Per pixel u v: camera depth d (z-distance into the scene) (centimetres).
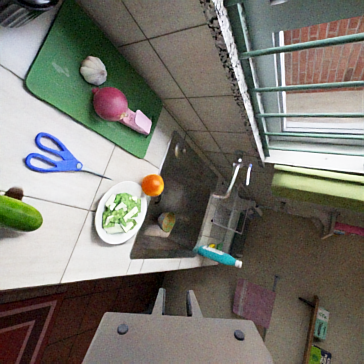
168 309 215.9
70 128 44.2
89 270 55.0
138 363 9.6
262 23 45.0
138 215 66.0
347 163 76.2
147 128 57.3
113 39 48.5
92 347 10.1
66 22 39.1
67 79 41.0
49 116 40.4
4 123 34.8
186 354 10.3
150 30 42.9
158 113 65.8
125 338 10.8
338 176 76.4
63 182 45.0
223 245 159.3
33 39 36.1
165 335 11.3
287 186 85.2
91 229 53.3
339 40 35.1
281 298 174.4
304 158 83.6
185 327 12.0
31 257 42.1
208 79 51.7
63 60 39.8
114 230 57.1
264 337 157.1
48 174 42.1
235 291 192.1
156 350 10.4
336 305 157.3
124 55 52.5
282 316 170.3
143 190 63.5
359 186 73.8
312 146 83.6
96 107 43.4
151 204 72.3
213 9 33.3
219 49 40.3
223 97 56.7
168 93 63.0
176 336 11.3
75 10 40.0
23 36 34.9
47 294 126.2
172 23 39.8
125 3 38.8
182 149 81.7
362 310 150.0
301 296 168.6
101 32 45.2
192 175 96.7
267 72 57.2
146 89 59.6
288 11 41.2
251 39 49.3
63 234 47.1
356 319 150.0
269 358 10.7
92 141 49.2
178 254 96.2
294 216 188.9
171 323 12.2
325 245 171.8
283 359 161.7
